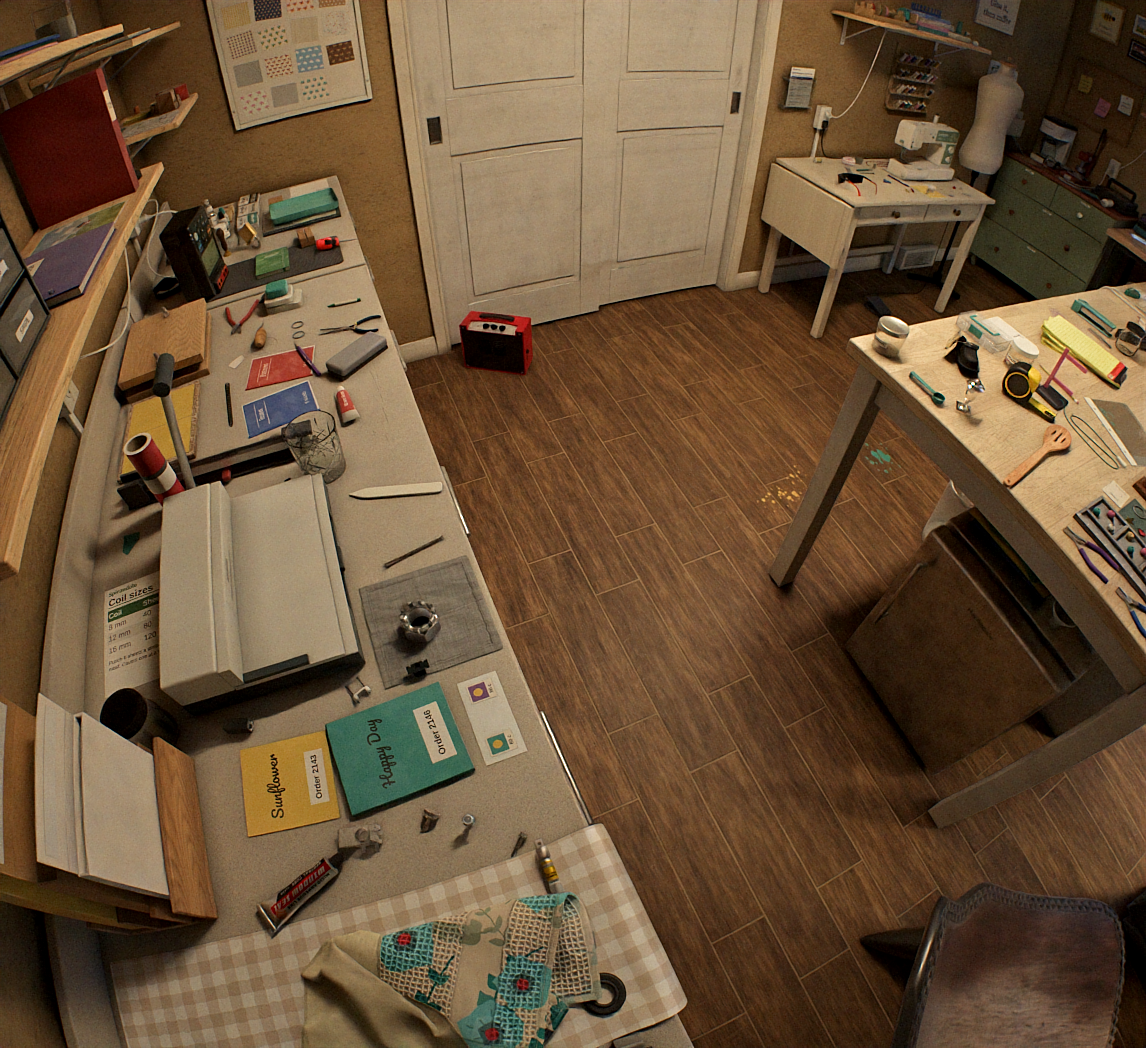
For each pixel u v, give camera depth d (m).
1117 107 2.209
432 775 0.628
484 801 0.619
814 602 1.816
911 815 1.373
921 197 2.280
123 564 0.816
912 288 3.152
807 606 1.807
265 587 0.742
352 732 0.658
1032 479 0.938
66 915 0.387
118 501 0.900
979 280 3.311
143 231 1.480
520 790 0.627
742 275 2.969
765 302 2.949
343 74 1.623
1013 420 1.043
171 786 0.550
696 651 1.719
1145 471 0.959
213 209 1.754
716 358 2.619
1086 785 1.351
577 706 1.617
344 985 0.460
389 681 0.709
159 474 0.804
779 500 2.085
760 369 2.573
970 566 1.156
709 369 2.565
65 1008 0.361
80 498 0.819
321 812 0.602
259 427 1.006
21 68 0.400
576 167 2.243
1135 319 1.407
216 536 0.742
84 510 0.824
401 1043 0.441
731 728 1.566
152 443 0.779
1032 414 1.058
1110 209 2.366
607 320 2.807
